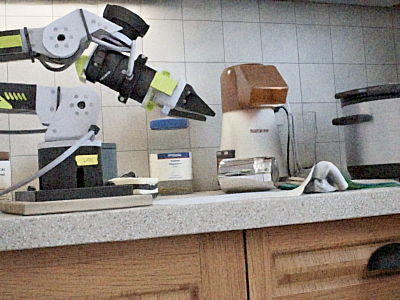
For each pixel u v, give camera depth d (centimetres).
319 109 162.5
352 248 95.4
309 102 161.7
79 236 76.5
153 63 147.7
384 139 121.1
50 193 80.0
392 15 173.3
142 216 79.4
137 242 83.0
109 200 81.8
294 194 90.0
